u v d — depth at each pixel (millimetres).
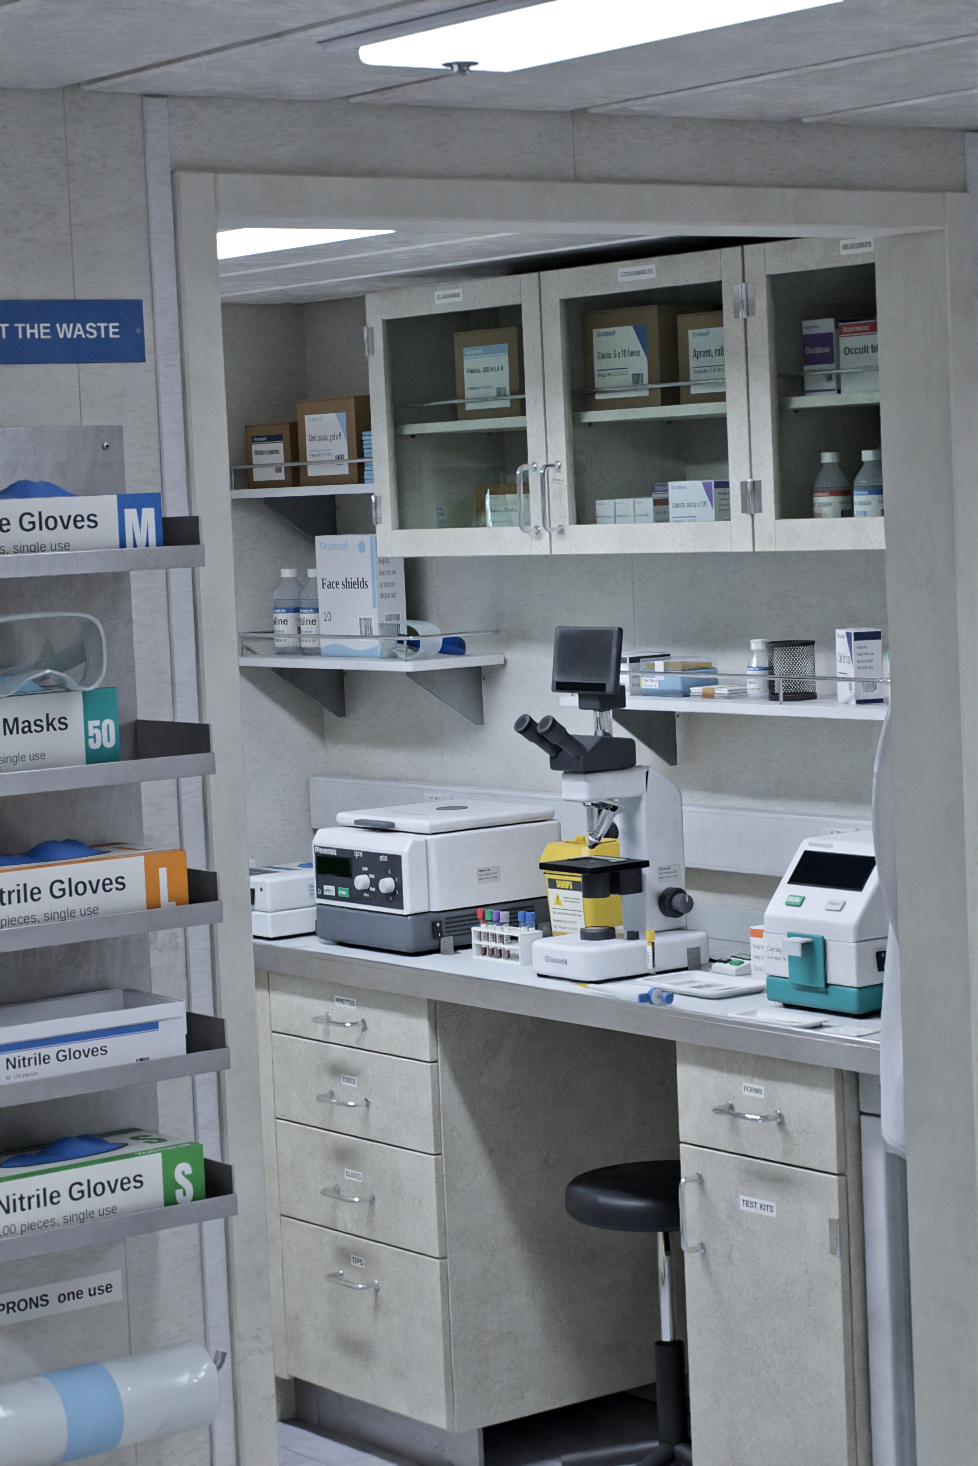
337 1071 5745
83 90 3082
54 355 3077
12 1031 2931
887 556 3891
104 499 2966
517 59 2822
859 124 3685
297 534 6721
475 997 5365
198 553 3019
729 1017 4862
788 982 4984
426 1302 5581
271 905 5997
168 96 3146
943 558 3816
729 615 5722
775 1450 4875
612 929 5408
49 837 3091
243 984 3218
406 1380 5649
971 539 3811
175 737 3086
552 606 6125
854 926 4857
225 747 3196
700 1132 4956
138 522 2988
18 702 2933
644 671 5603
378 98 3242
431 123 3336
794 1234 4801
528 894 5865
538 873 5877
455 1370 5569
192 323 3157
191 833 3185
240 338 6622
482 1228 5594
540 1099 5662
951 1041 3870
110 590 3122
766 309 5110
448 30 2702
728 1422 4958
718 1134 4922
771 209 3606
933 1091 3902
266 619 6682
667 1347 5407
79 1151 3023
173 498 3160
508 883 5837
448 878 5755
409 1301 5622
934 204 3757
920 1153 3928
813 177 3658
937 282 3788
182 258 3149
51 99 3069
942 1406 3933
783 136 3628
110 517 2970
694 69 3121
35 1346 3103
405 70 3034
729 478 5212
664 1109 5834
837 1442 4761
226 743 3197
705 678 5633
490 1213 5603
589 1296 5743
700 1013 4911
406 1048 5568
